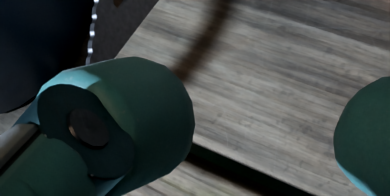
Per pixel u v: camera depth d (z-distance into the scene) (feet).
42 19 1.013
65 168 0.372
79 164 0.381
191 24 0.999
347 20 0.883
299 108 0.895
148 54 1.026
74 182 0.372
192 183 0.953
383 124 0.450
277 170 0.896
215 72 0.966
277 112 0.910
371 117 0.458
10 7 0.962
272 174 0.901
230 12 0.970
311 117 0.885
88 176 0.384
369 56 0.861
